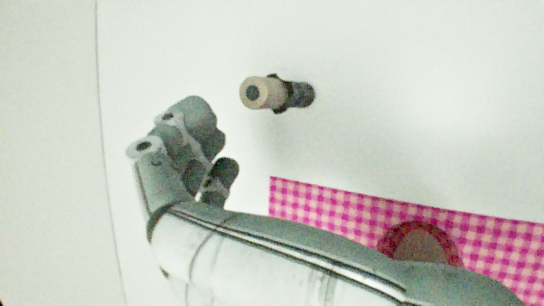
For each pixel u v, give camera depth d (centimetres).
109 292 46.2
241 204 35.6
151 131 13.0
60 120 38.7
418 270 6.8
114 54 41.6
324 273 6.5
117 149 43.9
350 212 30.1
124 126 42.5
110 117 43.6
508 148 23.8
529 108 22.7
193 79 36.1
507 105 23.4
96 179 44.4
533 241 23.6
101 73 43.4
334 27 28.4
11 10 30.7
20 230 33.5
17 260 32.7
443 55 24.9
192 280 7.8
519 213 23.9
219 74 34.5
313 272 6.6
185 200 10.0
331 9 28.3
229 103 34.4
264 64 31.9
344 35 28.1
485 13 23.1
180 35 36.1
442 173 26.2
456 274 6.6
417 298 6.1
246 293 7.0
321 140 30.5
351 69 28.3
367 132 28.5
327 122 29.9
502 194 24.4
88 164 43.1
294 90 23.5
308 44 29.7
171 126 13.5
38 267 35.5
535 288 23.8
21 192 33.8
